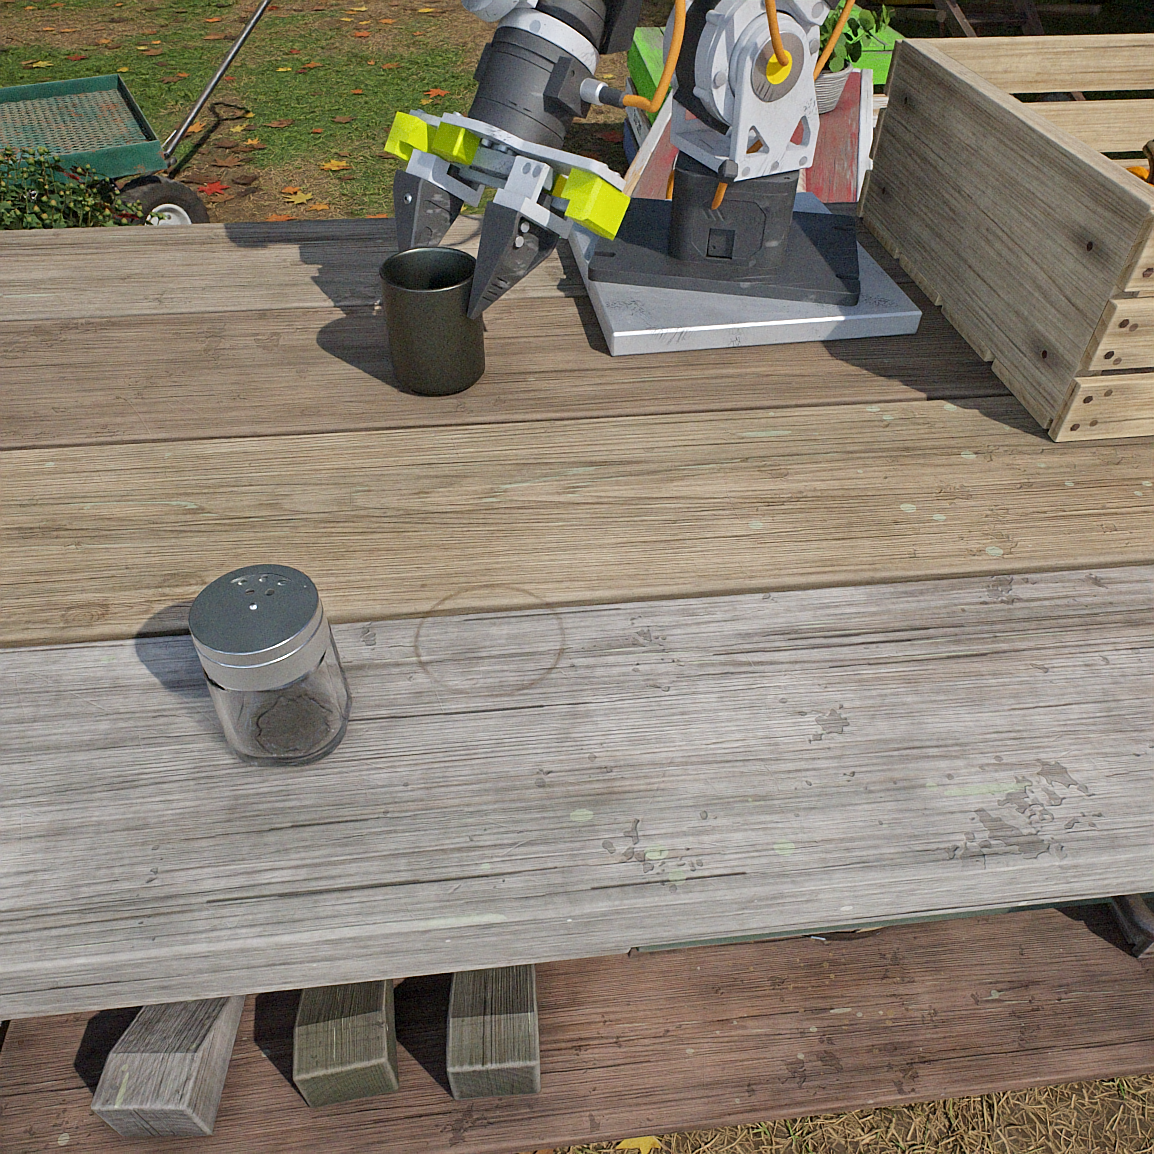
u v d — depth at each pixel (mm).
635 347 569
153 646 392
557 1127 702
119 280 641
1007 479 485
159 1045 681
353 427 516
